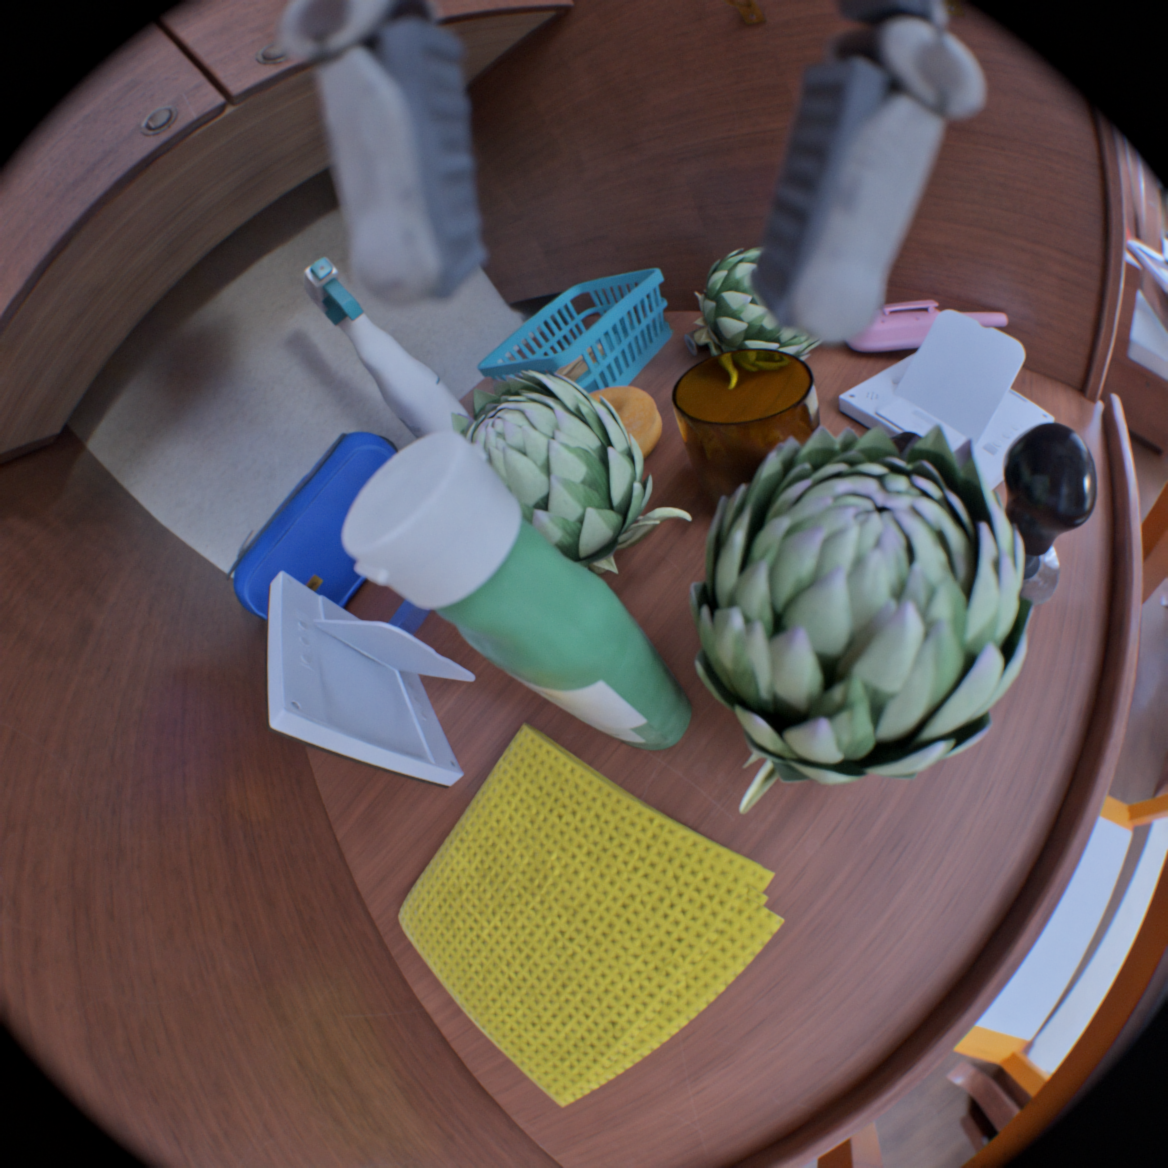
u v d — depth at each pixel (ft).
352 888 0.725
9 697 0.250
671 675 0.560
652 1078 0.340
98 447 0.952
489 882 0.602
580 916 0.517
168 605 0.952
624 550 0.912
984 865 0.318
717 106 0.587
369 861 0.762
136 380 1.004
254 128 0.349
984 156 0.245
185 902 0.361
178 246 0.582
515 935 0.533
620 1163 0.231
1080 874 0.770
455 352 2.047
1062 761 0.310
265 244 1.188
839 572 0.250
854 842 0.441
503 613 0.338
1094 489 0.253
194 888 0.400
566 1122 0.314
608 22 0.399
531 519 0.581
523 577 0.338
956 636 0.197
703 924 0.443
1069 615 0.389
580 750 0.712
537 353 1.440
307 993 0.392
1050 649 0.394
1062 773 0.302
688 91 0.576
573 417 0.565
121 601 0.737
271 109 0.320
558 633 0.356
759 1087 0.273
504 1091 0.379
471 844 0.650
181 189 0.357
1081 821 0.219
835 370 0.917
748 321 0.835
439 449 0.290
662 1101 0.306
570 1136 0.291
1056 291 0.368
